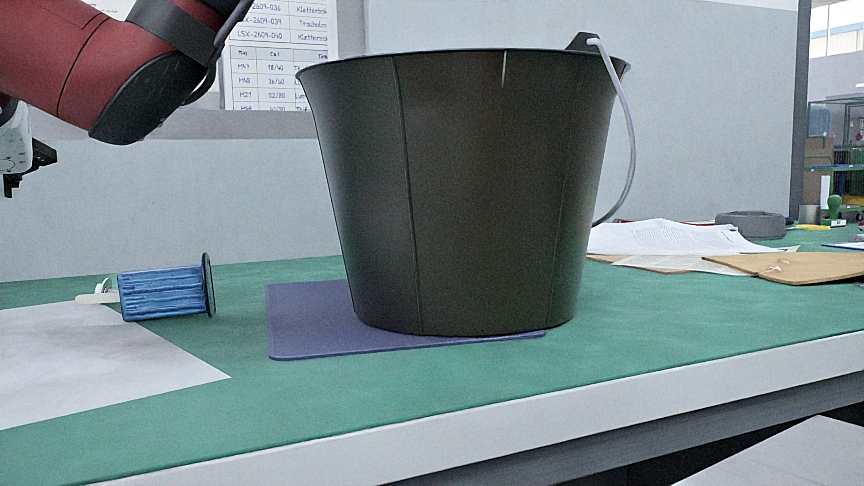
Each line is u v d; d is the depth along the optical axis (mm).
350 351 547
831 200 1414
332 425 398
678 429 552
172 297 681
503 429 440
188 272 681
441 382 472
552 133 548
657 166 1476
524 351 545
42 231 984
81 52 457
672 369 501
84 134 1020
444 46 1228
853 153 13112
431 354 542
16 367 531
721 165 1559
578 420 466
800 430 351
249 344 585
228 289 853
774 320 629
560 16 1328
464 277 565
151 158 1036
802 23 1626
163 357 550
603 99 584
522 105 530
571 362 512
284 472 378
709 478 300
